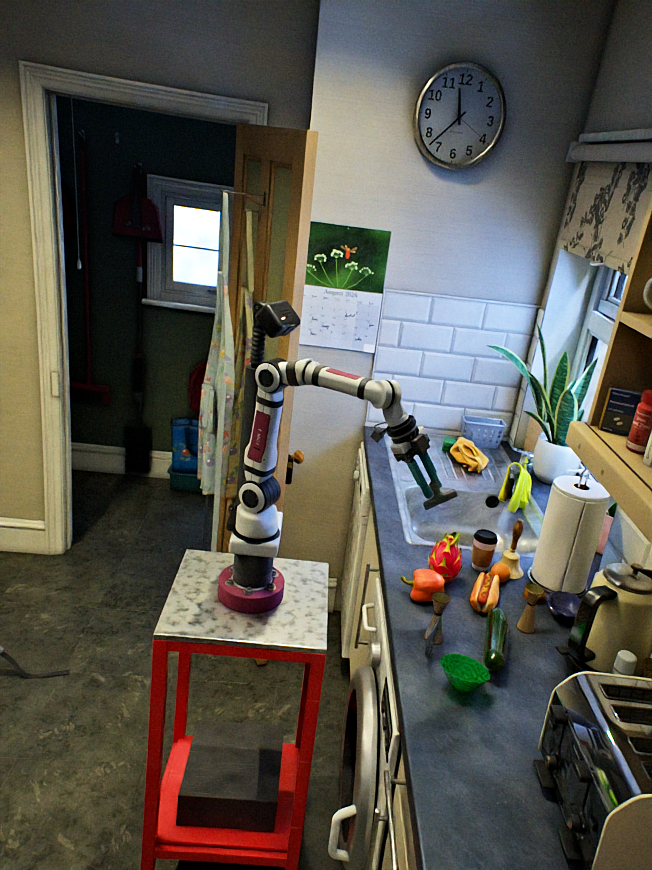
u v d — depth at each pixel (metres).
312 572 1.996
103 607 3.142
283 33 2.711
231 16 2.691
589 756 1.191
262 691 2.776
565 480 1.921
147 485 4.250
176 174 3.756
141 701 2.664
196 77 2.757
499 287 2.781
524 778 1.343
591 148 2.303
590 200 2.352
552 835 1.242
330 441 3.004
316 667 1.718
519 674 1.610
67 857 2.107
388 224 2.688
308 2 2.679
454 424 2.977
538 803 1.297
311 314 2.800
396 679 1.547
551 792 1.324
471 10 2.455
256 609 1.786
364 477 2.668
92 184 3.770
